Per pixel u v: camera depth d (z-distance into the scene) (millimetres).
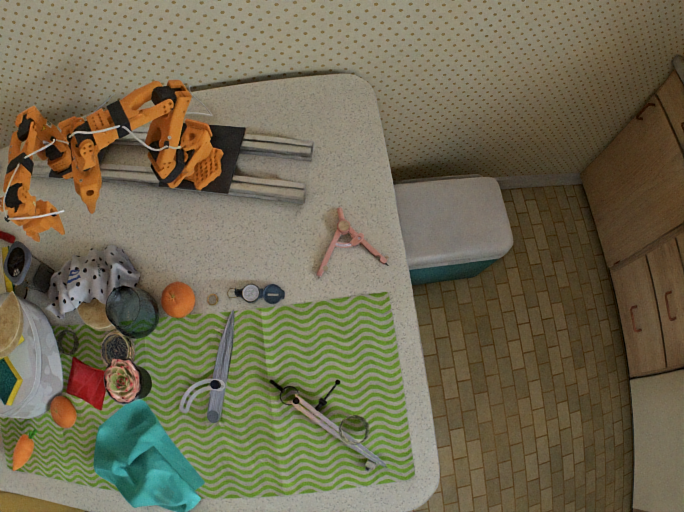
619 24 789
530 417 1421
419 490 662
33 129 535
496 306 1543
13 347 534
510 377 1464
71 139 525
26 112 535
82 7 573
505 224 1272
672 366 1112
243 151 826
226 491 642
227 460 660
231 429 676
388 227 804
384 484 664
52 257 748
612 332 1532
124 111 531
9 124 790
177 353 711
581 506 1304
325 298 757
